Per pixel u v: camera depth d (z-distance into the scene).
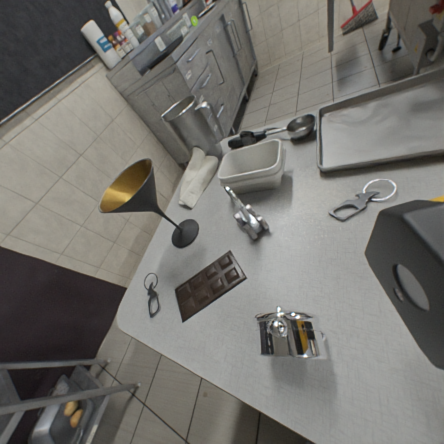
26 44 0.963
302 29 2.165
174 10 1.593
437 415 0.143
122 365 1.117
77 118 1.174
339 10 1.970
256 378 0.208
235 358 0.229
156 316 0.320
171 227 0.441
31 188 0.987
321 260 0.242
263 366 0.211
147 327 0.317
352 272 0.219
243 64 2.124
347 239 0.241
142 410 0.924
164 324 0.304
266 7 2.095
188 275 0.336
